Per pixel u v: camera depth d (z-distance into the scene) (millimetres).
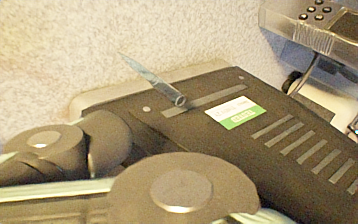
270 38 362
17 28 160
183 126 200
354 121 448
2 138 192
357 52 249
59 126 99
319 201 164
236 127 210
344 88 464
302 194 166
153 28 225
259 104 243
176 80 251
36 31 167
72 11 175
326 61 365
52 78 191
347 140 224
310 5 285
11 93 178
